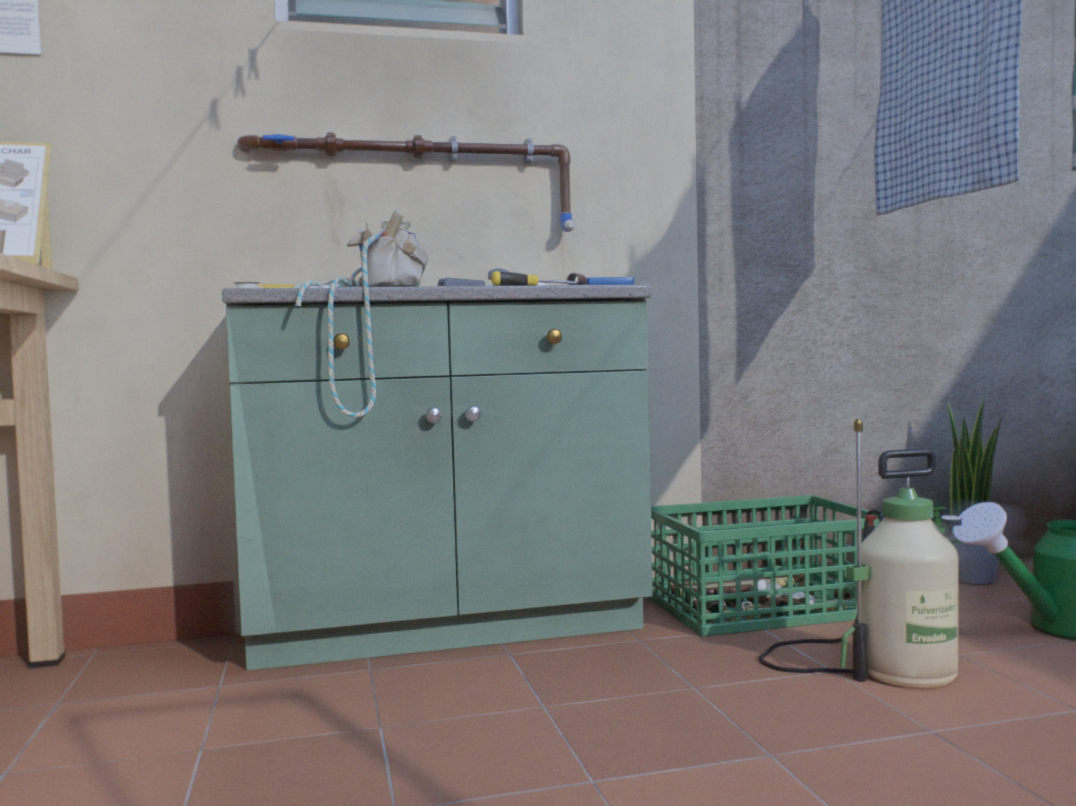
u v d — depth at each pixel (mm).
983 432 2619
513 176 2248
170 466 2088
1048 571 1974
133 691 1788
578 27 2268
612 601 2078
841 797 1297
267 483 1824
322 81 2126
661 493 2386
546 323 1947
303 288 1780
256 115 2095
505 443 1939
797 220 2441
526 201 2259
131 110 2030
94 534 2056
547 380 1954
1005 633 1998
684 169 2356
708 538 2024
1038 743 1452
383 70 2159
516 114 2242
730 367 2416
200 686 1806
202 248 2081
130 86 2027
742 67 2381
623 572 2019
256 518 1822
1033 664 1805
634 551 2023
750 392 2434
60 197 2004
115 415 2054
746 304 2418
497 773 1399
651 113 2326
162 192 2054
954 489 2444
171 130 2052
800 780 1352
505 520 1947
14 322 1900
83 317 2028
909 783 1333
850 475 2520
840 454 2509
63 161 2002
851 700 1648
